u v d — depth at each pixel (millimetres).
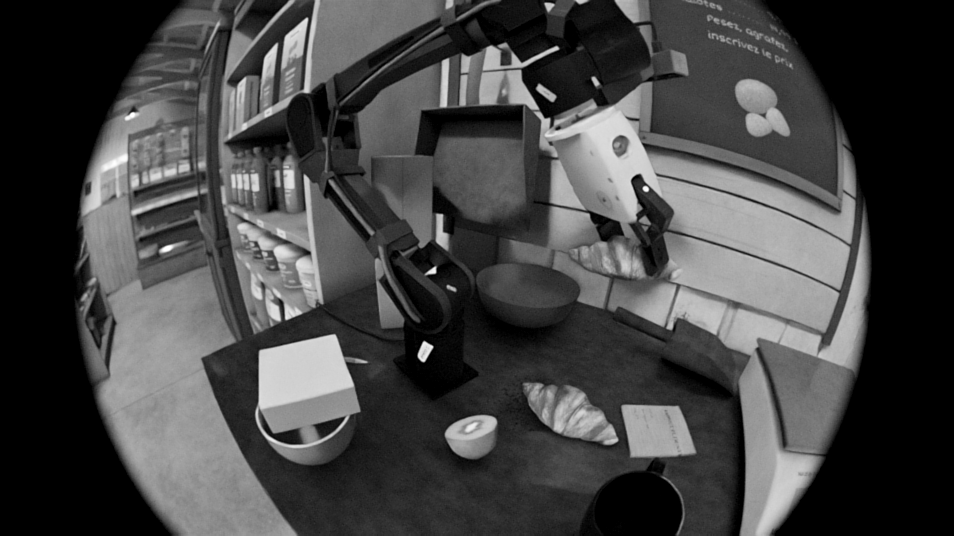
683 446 266
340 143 358
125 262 1943
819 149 220
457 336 358
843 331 248
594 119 218
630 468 257
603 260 308
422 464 271
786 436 140
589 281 617
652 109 413
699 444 266
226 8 1336
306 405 220
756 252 376
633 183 231
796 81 201
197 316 1872
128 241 1947
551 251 653
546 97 226
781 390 198
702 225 432
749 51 250
